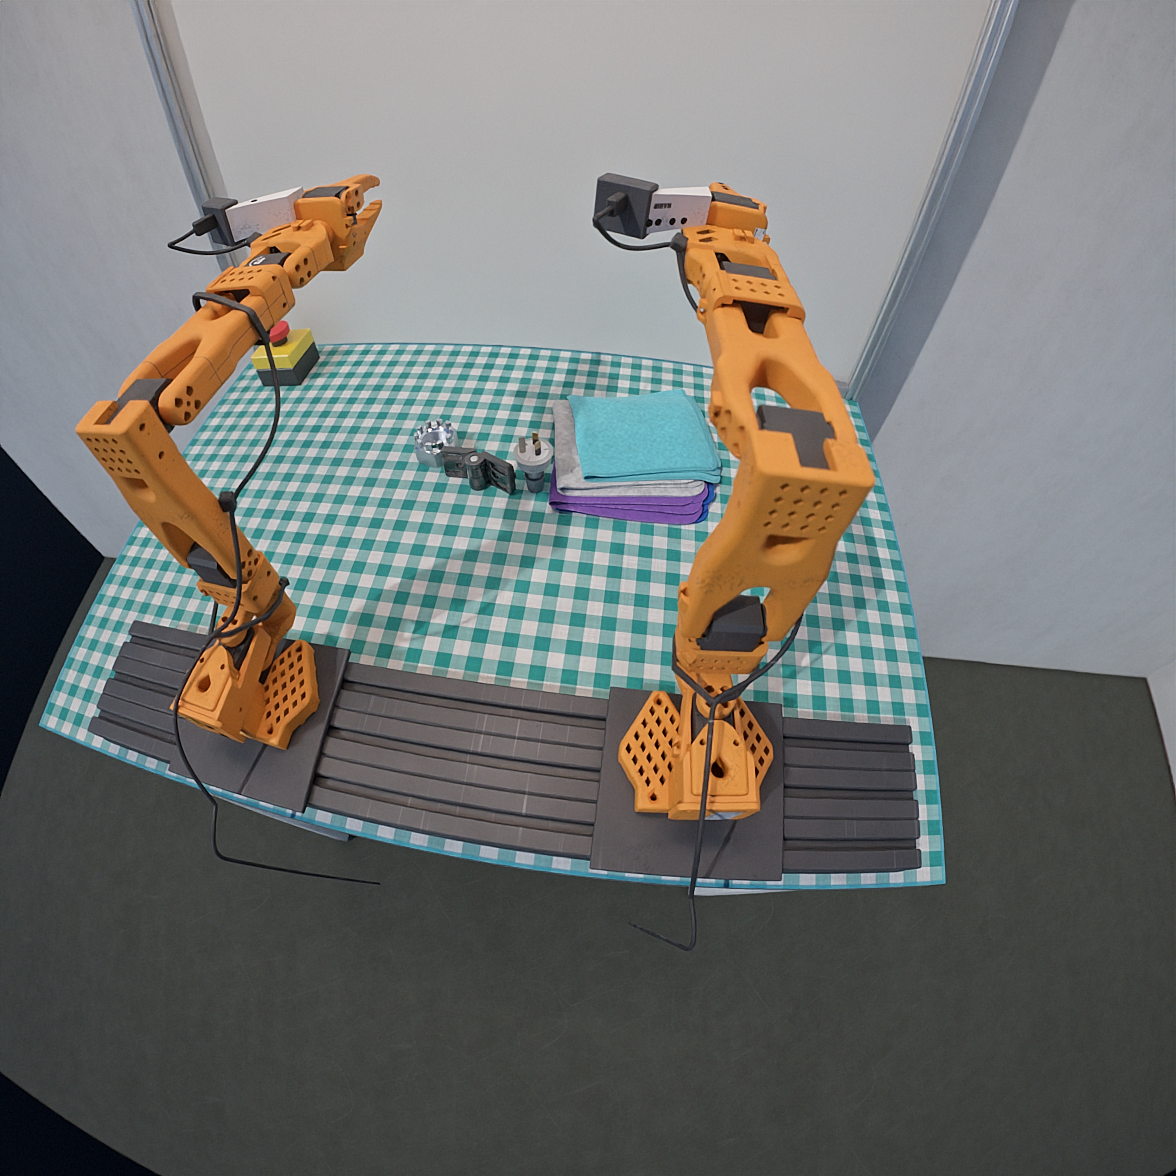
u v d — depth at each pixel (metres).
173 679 0.397
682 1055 0.945
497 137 0.458
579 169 0.487
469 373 0.674
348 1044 0.914
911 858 0.347
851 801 0.372
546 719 0.408
